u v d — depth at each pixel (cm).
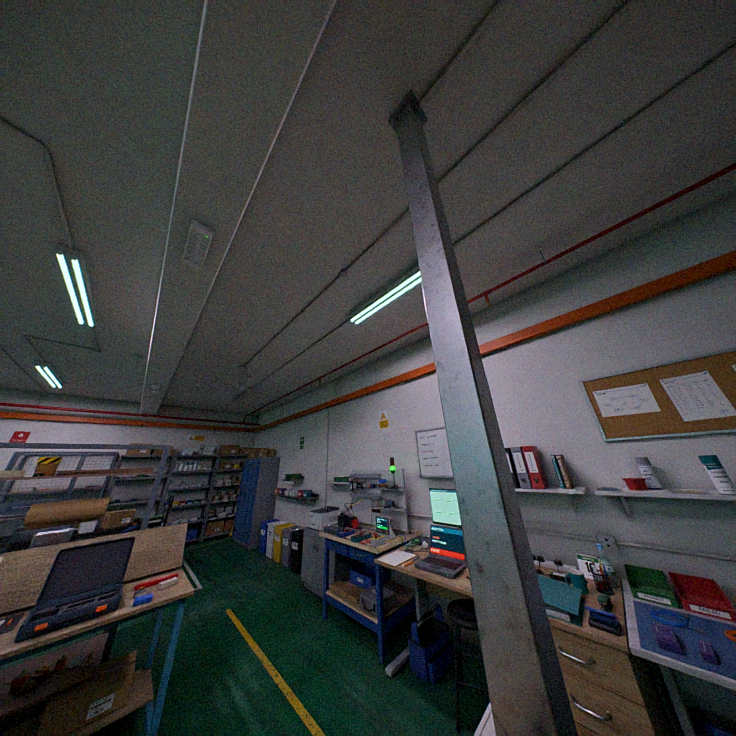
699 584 129.4
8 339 281.9
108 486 480.2
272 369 402.8
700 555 132.5
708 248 159.6
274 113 93.4
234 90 87.3
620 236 184.9
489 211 161.5
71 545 160.3
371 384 379.5
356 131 119.7
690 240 166.5
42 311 237.6
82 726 130.9
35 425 439.8
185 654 202.9
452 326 61.2
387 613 206.1
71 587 138.9
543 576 146.2
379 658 186.3
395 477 271.7
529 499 195.9
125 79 100.7
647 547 146.0
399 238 178.0
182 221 131.9
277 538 407.5
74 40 91.1
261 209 153.6
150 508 201.3
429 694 158.1
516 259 201.8
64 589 137.1
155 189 140.1
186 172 110.5
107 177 133.4
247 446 689.3
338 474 383.3
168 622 247.5
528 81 106.3
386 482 270.7
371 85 105.4
